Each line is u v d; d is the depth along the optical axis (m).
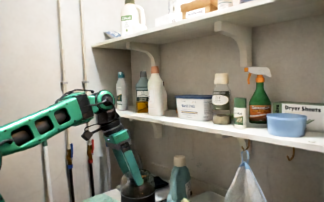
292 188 1.005
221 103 0.941
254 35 1.072
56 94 1.449
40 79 1.388
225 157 1.237
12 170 1.319
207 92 1.288
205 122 1.026
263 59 1.051
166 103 1.416
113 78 1.692
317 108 0.792
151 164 1.665
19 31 1.308
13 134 0.525
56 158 1.467
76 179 1.554
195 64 1.333
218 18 0.895
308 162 0.952
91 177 1.578
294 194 1.001
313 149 0.662
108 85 1.669
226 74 0.945
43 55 1.392
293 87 0.970
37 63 1.373
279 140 0.728
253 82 1.093
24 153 1.353
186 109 1.096
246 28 1.046
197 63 1.322
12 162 1.317
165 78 1.520
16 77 1.310
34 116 0.566
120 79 1.502
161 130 1.578
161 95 1.235
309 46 0.916
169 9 1.198
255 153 1.114
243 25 1.030
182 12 1.031
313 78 0.915
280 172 1.036
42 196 1.426
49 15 1.402
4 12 1.260
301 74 0.945
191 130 1.394
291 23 0.956
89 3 1.554
